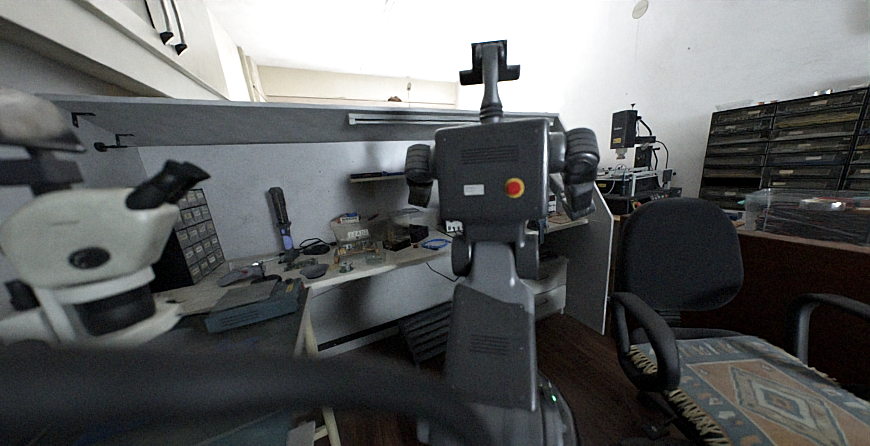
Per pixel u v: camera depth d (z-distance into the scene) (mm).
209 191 1156
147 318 434
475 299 622
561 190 1007
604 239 1453
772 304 906
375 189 1486
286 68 3420
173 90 877
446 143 618
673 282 945
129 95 1095
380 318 1652
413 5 2307
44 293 367
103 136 886
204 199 1141
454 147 615
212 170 1147
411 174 723
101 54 607
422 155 711
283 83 3436
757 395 669
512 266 635
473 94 4071
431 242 1284
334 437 930
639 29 1923
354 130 1271
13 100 336
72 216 351
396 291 1668
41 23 484
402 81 4117
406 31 2733
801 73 1311
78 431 60
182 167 425
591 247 1540
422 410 134
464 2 2316
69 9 546
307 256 1200
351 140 1379
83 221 357
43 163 344
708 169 1570
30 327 364
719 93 1594
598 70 2254
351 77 3783
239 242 1241
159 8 828
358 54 3186
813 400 648
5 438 54
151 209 397
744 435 586
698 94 1683
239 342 574
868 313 642
